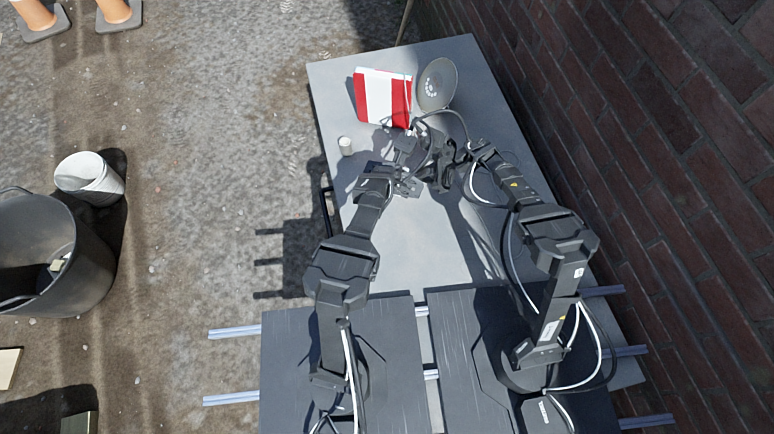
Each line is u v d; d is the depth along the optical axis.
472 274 1.037
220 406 1.499
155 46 2.326
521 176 0.766
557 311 0.678
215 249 1.774
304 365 0.907
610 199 1.051
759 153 0.660
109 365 1.562
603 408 0.876
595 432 0.856
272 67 2.253
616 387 0.919
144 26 2.399
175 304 1.667
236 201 1.879
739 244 0.733
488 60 1.572
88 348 1.590
